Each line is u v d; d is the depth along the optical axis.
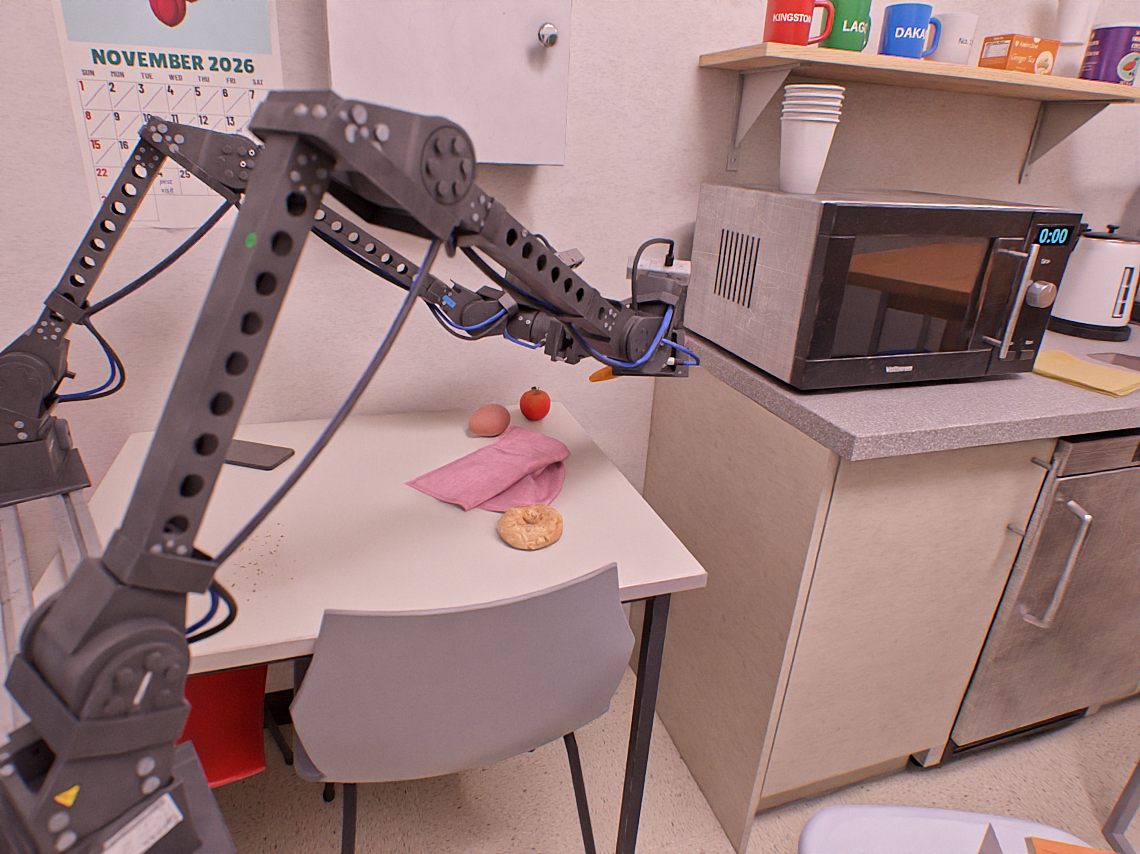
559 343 1.055
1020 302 1.034
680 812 1.366
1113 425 1.071
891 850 0.915
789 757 1.212
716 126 1.302
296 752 0.905
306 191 0.427
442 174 0.484
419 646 0.717
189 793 0.497
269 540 0.890
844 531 1.026
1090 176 1.643
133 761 0.406
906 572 1.112
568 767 1.453
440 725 0.793
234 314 0.410
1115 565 1.267
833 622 1.102
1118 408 1.059
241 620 0.743
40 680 0.395
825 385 1.033
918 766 1.493
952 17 1.220
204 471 0.421
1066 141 1.579
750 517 1.159
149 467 0.415
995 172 1.549
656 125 1.265
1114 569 1.271
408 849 1.268
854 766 1.292
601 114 1.226
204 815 0.482
